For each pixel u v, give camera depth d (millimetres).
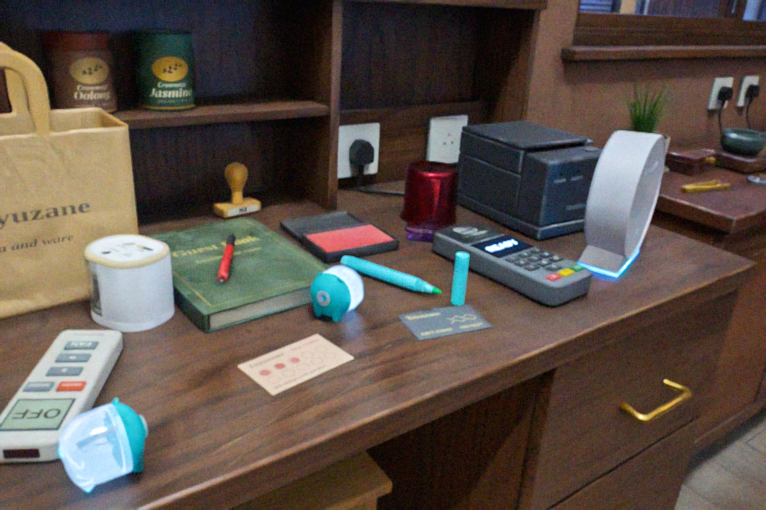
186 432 488
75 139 610
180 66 802
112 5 826
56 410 472
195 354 588
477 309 705
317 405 528
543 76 1375
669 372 854
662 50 1540
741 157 1520
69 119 694
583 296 752
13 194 593
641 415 776
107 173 639
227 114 831
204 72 926
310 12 912
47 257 630
